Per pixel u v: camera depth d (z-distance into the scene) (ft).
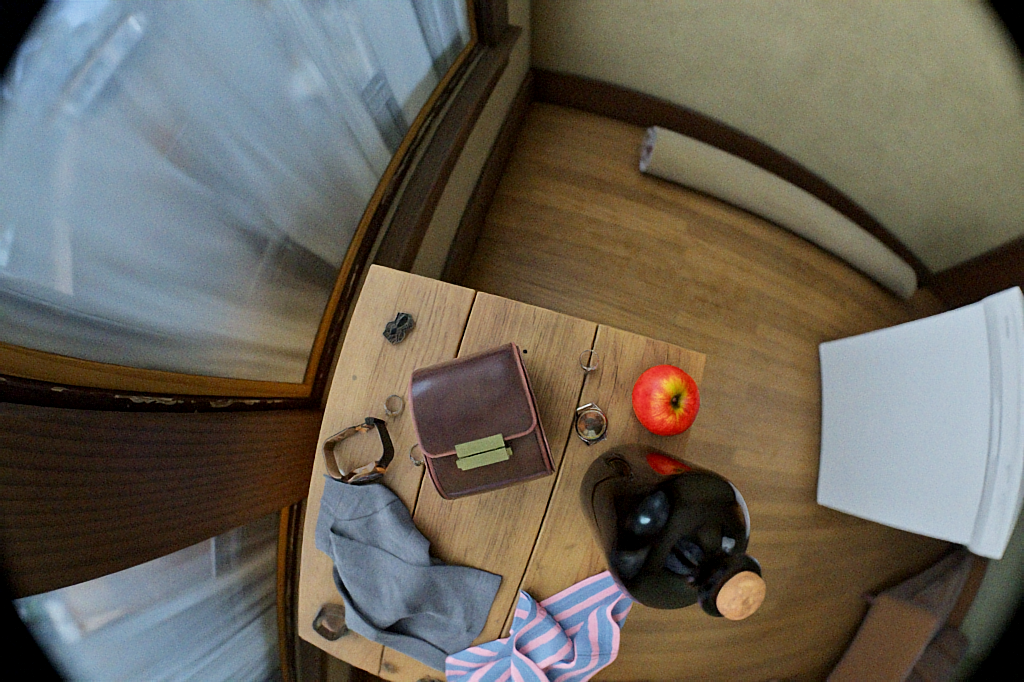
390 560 0.892
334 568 0.901
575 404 1.040
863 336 2.139
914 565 1.981
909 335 1.511
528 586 0.919
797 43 1.519
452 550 0.951
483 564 0.939
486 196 3.118
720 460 2.857
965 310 0.836
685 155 2.958
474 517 0.974
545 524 0.966
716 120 3.021
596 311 3.173
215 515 0.655
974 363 0.724
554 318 1.092
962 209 1.293
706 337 3.101
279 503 1.026
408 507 0.981
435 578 0.875
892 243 2.881
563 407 1.038
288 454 1.083
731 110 2.783
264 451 0.929
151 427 0.440
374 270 1.139
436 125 1.730
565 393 1.047
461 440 0.725
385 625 0.799
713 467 2.847
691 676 2.240
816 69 1.639
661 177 3.463
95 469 0.242
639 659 2.387
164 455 0.477
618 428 1.021
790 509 2.679
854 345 2.271
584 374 1.059
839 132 2.121
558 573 0.928
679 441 1.005
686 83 2.718
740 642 2.307
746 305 3.156
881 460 1.674
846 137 2.107
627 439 1.013
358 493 0.982
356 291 1.539
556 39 2.702
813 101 2.011
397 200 1.630
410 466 1.009
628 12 2.104
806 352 3.033
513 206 3.402
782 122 2.533
